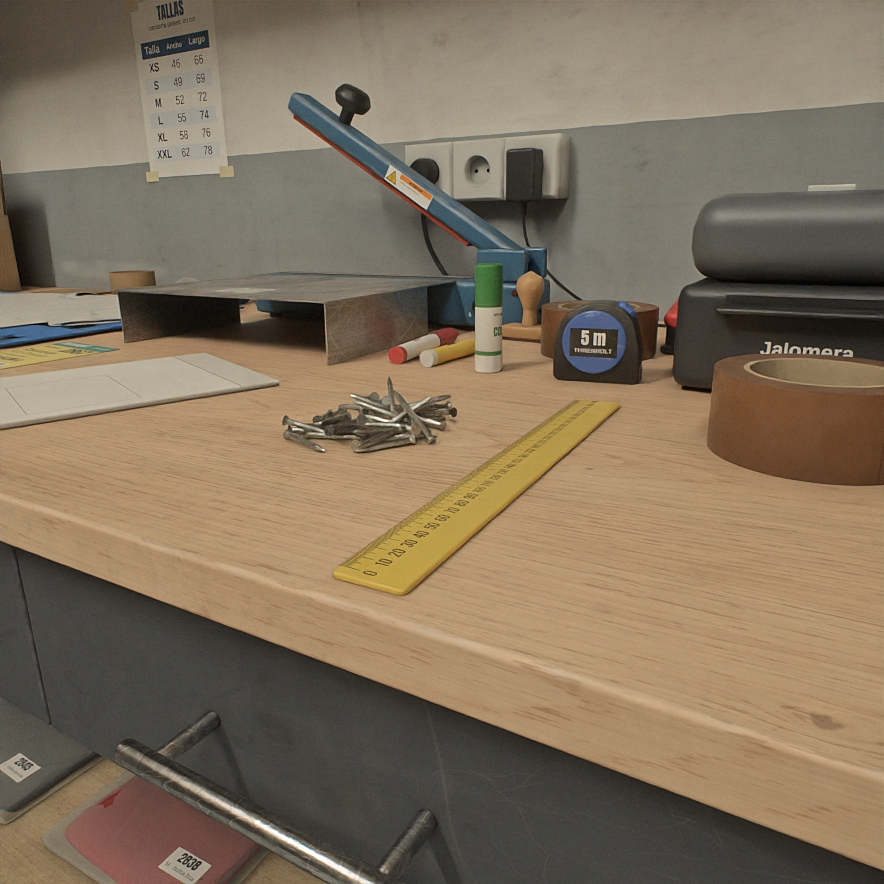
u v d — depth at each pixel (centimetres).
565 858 26.7
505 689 23.2
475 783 28.1
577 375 60.6
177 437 46.9
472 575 28.1
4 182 163.1
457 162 100.6
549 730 22.8
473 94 101.1
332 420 45.4
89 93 141.1
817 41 79.3
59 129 148.5
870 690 20.9
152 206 140.3
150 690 38.8
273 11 114.5
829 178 82.1
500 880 28.8
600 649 23.1
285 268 127.1
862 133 79.4
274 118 119.8
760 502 34.7
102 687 41.5
